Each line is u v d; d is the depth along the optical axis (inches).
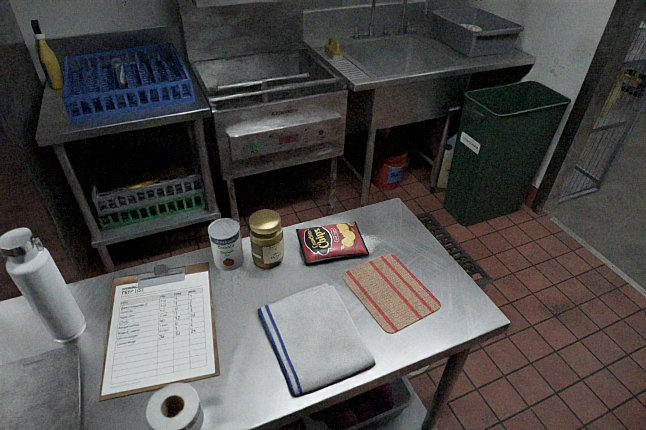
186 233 97.42
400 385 54.61
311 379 32.41
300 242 43.75
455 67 87.50
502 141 86.33
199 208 86.92
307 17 95.28
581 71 85.86
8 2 70.46
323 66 88.33
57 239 67.77
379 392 53.50
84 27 80.05
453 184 100.12
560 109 87.44
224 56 91.89
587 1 81.02
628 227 102.72
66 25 78.65
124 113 69.06
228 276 41.34
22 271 29.69
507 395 69.39
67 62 75.83
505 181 95.83
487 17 100.82
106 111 67.85
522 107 98.34
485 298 39.98
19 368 32.51
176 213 85.50
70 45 80.04
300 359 33.76
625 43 79.07
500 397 69.11
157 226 82.68
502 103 94.97
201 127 73.70
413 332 36.93
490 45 92.08
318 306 37.84
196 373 33.30
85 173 97.39
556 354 75.41
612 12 76.91
